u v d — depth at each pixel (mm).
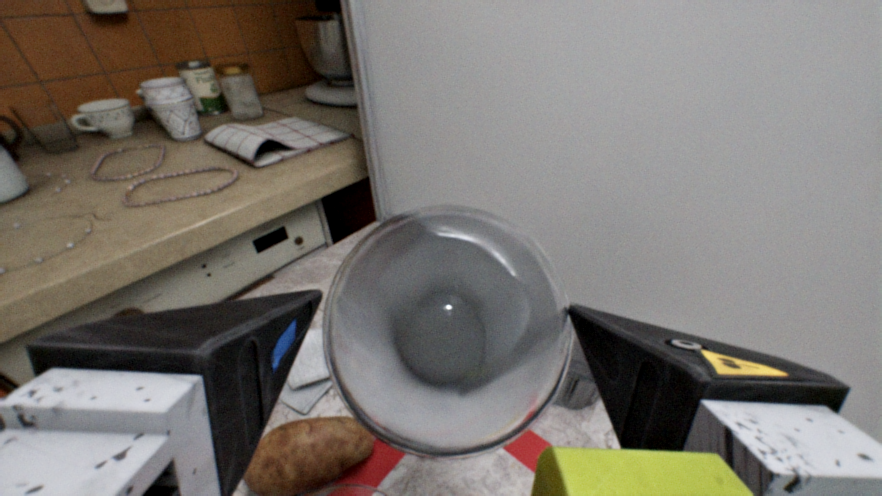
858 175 256
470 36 391
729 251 332
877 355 300
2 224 493
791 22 241
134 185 574
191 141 741
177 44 861
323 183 622
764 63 258
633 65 309
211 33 904
